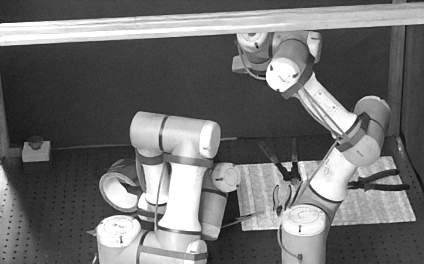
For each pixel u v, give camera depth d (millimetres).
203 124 2206
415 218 2664
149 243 2213
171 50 2907
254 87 2969
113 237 2212
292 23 1964
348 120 2142
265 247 2585
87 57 2901
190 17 1960
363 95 3000
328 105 2134
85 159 2962
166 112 2994
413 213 2683
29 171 2910
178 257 2184
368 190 2779
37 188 2841
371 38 2917
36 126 2982
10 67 2894
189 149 2200
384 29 2904
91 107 2973
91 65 2912
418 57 2756
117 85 2938
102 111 2979
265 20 1951
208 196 2349
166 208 2360
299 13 1955
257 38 2197
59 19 2842
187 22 1944
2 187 2851
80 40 1948
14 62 2887
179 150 2207
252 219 2681
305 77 2107
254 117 3014
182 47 2902
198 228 2214
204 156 2213
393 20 1966
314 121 3030
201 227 2236
